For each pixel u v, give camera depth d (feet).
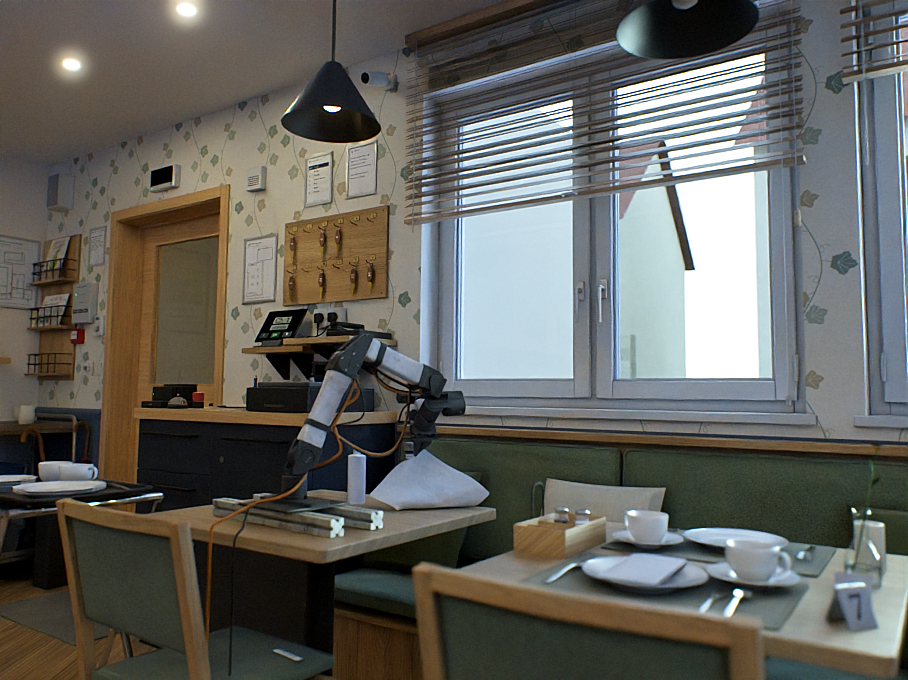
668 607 2.747
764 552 3.920
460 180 9.699
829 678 5.189
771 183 7.383
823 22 6.929
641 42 5.185
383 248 9.818
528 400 8.878
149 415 9.937
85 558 5.124
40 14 9.151
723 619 2.608
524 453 8.158
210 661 5.456
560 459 7.876
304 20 9.232
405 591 7.348
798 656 3.160
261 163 11.479
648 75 8.276
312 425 5.947
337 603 7.715
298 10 8.991
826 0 6.928
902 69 6.352
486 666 3.209
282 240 11.068
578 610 2.852
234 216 11.767
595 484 7.596
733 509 6.754
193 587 4.449
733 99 7.182
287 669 5.259
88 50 10.109
